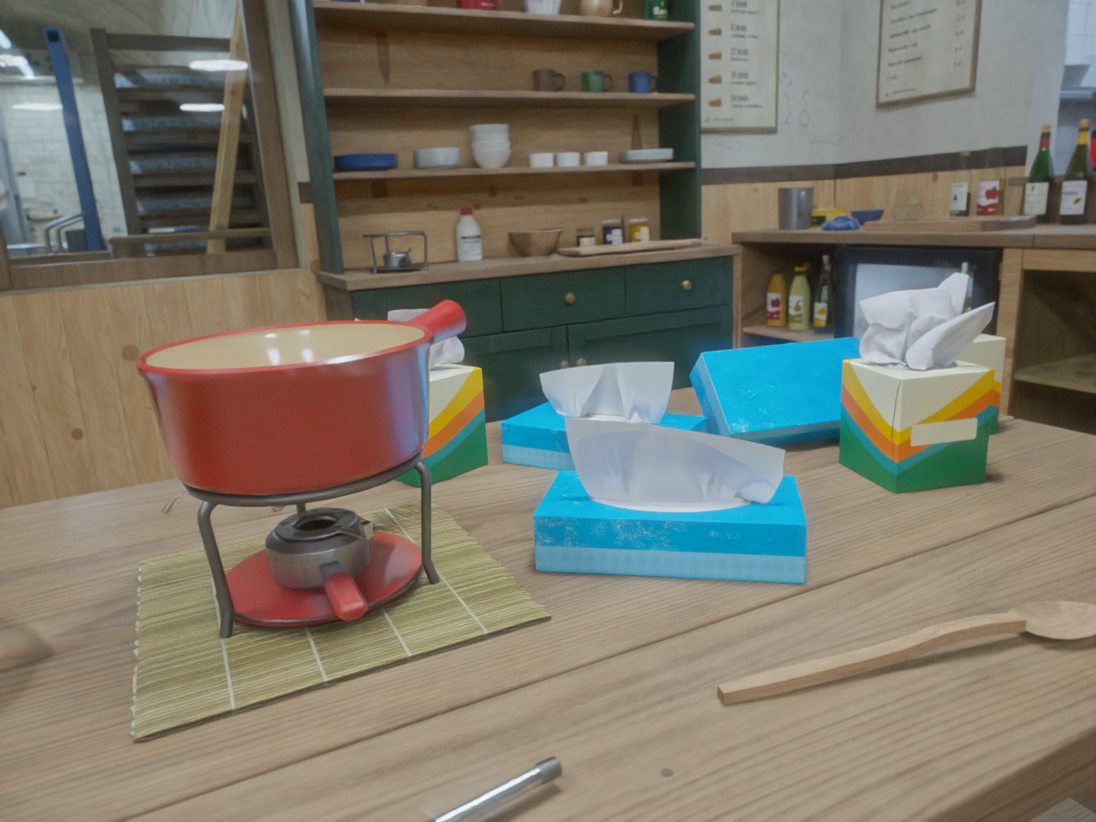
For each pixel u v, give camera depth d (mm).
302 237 2654
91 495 958
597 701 507
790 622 588
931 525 744
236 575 673
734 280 3451
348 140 2604
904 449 813
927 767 434
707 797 421
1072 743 451
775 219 3484
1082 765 460
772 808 411
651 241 2900
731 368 993
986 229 2401
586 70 2927
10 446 2368
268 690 530
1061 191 2708
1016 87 2791
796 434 987
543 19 2562
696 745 461
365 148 2633
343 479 565
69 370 2396
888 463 829
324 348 730
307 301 2666
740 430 947
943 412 812
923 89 3101
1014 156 2835
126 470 2523
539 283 2528
